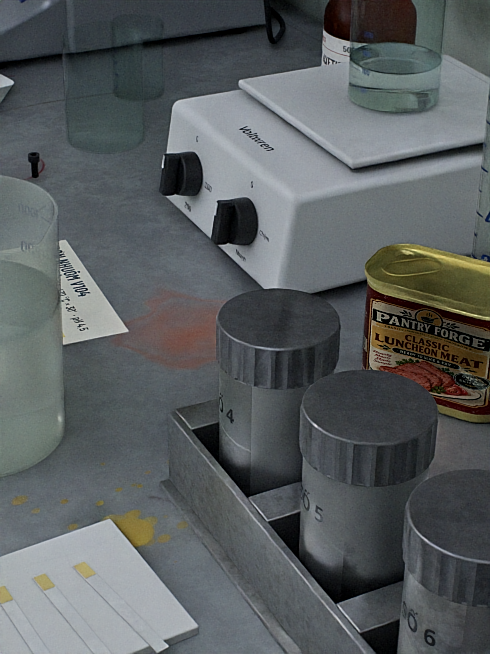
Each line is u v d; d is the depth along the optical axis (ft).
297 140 3.381
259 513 2.340
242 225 3.234
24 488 2.658
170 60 4.684
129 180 3.860
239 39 4.875
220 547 2.497
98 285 3.345
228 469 2.466
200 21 4.792
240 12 4.847
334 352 2.360
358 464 2.083
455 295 2.783
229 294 3.316
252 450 2.404
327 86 3.584
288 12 5.139
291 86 3.580
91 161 3.966
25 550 2.472
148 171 3.913
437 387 2.861
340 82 3.610
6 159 3.969
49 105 4.324
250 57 4.721
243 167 3.293
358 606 2.146
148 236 3.570
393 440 2.068
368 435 2.078
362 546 2.163
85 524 2.568
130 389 2.958
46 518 2.582
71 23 4.582
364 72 3.396
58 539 2.500
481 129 3.354
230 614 2.367
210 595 2.407
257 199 3.248
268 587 2.338
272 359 2.293
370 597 2.164
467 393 2.832
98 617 2.328
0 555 2.490
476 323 2.748
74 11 4.564
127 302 3.276
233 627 2.340
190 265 3.439
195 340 3.134
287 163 3.263
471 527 1.895
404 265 2.889
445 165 3.275
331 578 2.213
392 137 3.304
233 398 2.379
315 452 2.122
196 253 3.494
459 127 3.363
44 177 3.868
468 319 2.753
